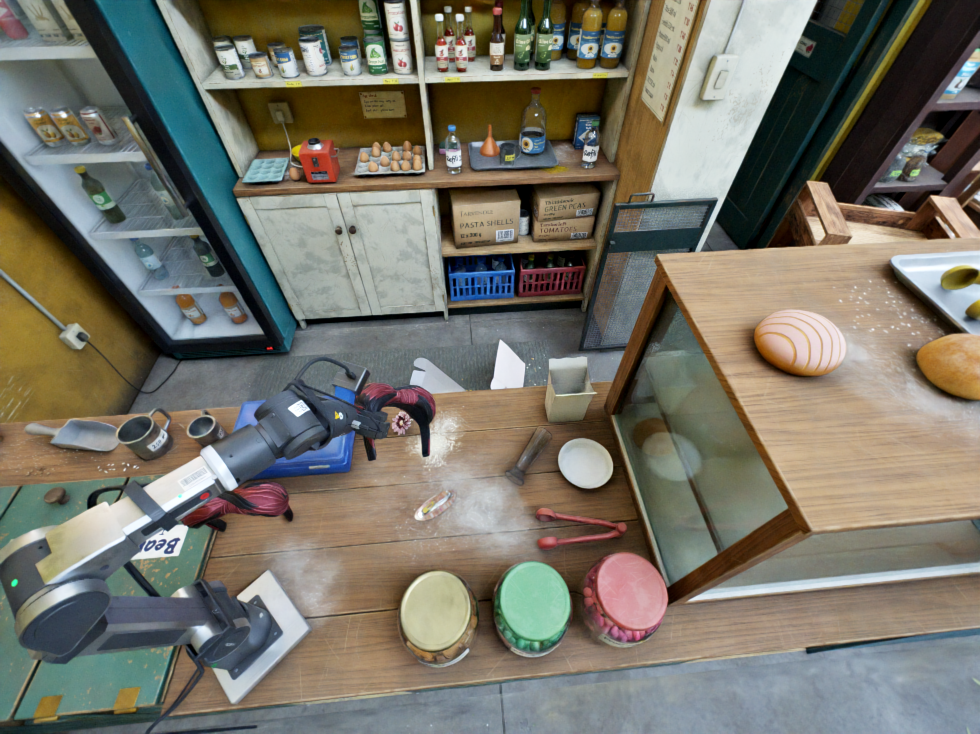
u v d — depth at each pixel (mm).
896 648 1473
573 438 982
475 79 1642
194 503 454
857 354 553
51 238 1760
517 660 712
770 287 639
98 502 870
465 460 946
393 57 1604
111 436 980
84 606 387
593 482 908
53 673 688
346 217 1918
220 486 471
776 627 743
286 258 2064
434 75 1635
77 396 1829
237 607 649
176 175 1501
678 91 1366
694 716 1356
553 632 610
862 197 2140
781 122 2509
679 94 1361
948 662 1447
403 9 1496
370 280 2205
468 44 1691
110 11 1220
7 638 719
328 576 794
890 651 1467
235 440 479
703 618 751
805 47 2295
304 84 1606
